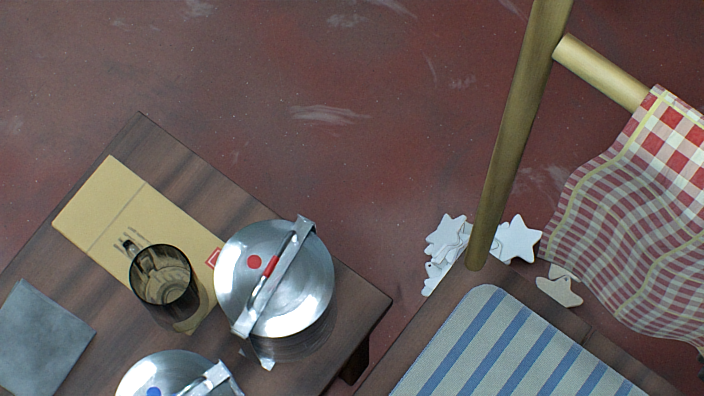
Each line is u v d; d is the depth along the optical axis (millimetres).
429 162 2015
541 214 1990
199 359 1332
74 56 2072
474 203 1995
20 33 2085
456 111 2040
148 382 1321
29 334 1506
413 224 1986
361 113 2040
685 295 1053
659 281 1050
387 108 2042
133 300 1523
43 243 1544
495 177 1180
